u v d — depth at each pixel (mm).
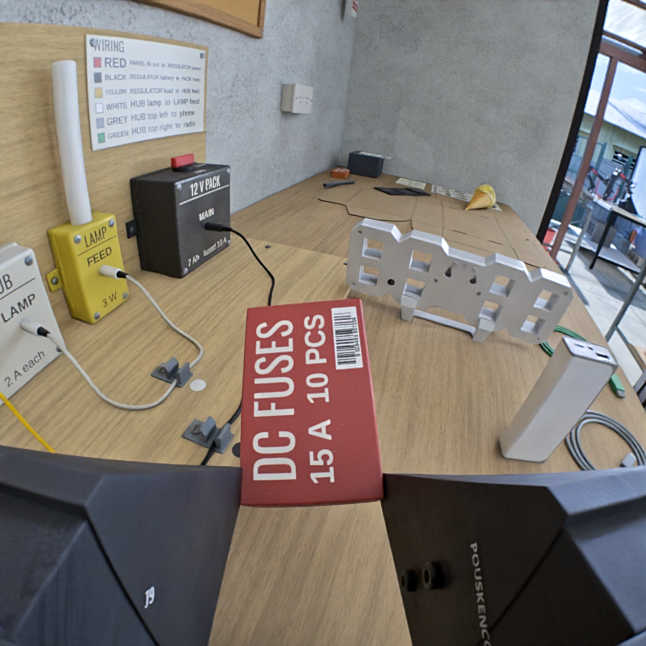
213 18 366
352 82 1094
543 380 212
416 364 334
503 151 1072
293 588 163
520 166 1079
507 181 1128
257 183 724
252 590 159
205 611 62
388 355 341
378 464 113
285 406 126
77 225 265
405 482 89
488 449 255
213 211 415
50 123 215
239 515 195
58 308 293
